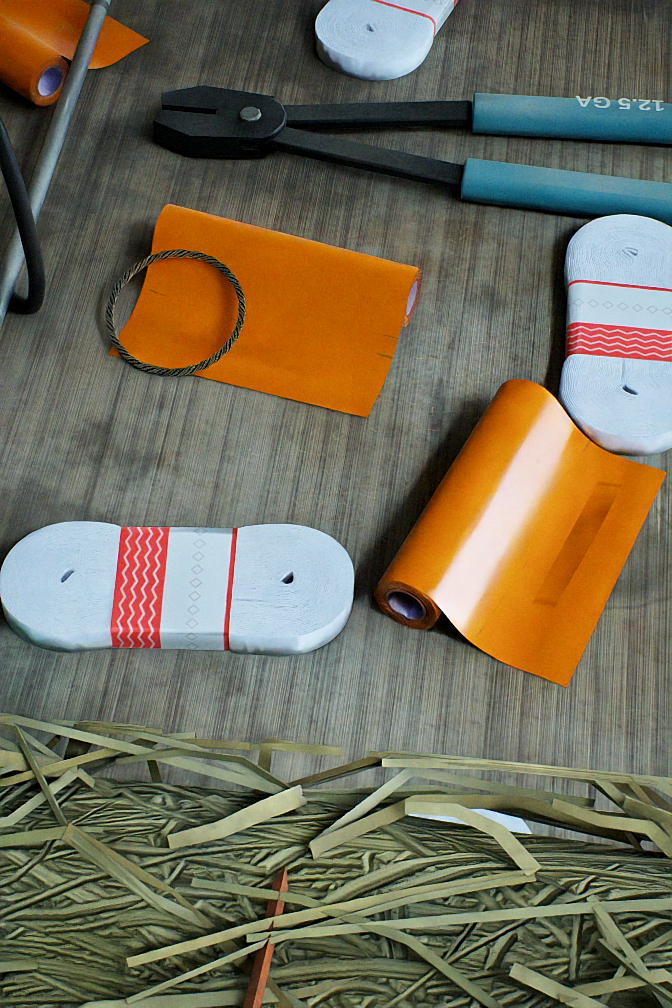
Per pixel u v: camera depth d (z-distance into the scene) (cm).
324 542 86.7
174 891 38.1
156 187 104.2
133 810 39.2
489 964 37.2
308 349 96.2
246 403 94.1
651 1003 36.9
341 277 95.9
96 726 40.0
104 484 90.7
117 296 97.0
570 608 86.1
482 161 102.4
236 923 37.7
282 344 96.5
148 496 90.2
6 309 94.8
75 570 85.5
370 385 94.9
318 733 81.9
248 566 85.8
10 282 95.6
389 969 37.2
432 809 38.8
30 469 91.2
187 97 106.2
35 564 85.8
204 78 110.2
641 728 82.2
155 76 110.3
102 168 105.1
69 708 82.6
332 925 37.3
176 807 39.3
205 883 37.7
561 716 82.6
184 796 39.6
